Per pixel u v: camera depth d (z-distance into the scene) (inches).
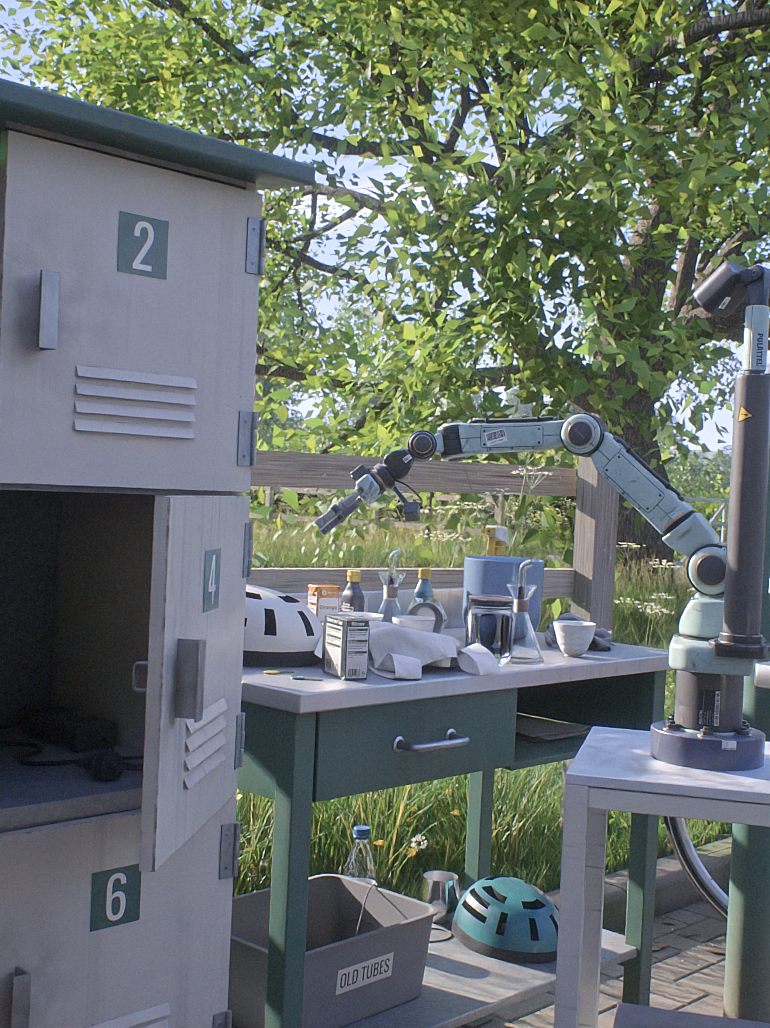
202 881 69.54
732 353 273.29
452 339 255.75
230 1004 81.84
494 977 92.23
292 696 72.33
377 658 82.24
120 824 65.62
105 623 79.32
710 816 70.55
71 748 75.08
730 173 242.27
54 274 60.08
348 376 264.04
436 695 79.78
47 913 62.83
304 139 325.95
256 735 76.17
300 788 73.76
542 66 316.42
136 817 66.30
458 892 103.47
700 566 76.66
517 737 97.27
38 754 74.21
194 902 69.22
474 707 84.07
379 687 76.23
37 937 62.50
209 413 68.43
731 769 74.90
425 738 80.88
